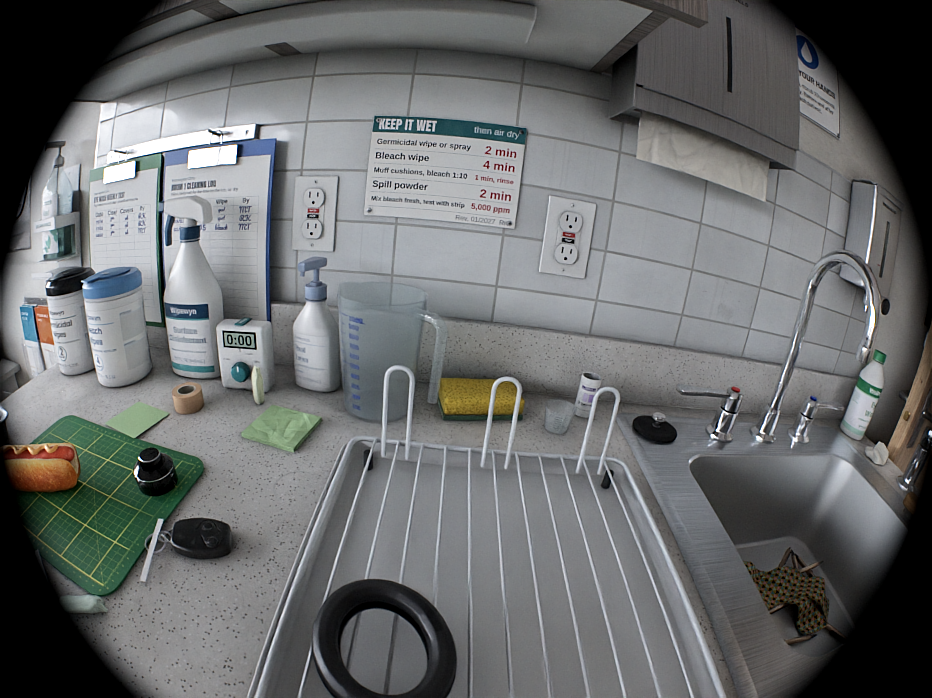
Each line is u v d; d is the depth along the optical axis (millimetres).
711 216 556
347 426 512
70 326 459
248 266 581
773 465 534
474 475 448
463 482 435
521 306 624
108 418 417
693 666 225
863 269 351
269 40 353
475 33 361
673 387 650
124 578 226
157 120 495
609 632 242
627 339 641
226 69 472
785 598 444
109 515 277
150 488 316
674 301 613
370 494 398
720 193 540
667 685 213
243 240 565
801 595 426
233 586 265
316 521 320
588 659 243
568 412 611
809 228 545
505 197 560
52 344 639
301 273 498
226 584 264
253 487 380
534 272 604
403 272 608
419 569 319
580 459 420
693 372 638
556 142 529
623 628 270
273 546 316
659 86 395
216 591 255
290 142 530
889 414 696
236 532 319
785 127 393
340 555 290
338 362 580
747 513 566
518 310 627
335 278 613
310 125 521
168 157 506
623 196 555
